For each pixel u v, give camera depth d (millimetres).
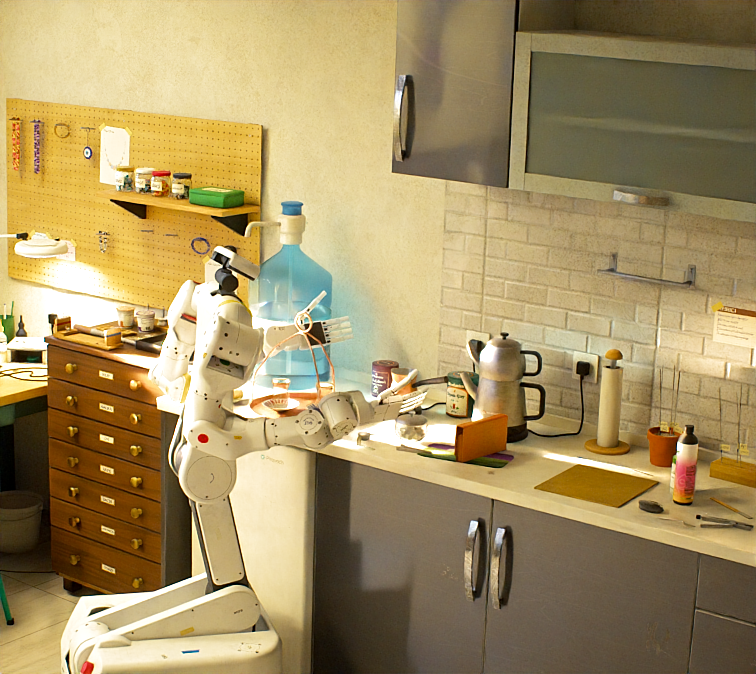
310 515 4740
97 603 4603
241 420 4288
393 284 5075
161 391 5155
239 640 4446
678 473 4096
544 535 4158
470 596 4311
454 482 4292
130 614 4562
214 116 5416
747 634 3841
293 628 4834
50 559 5978
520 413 4611
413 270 5018
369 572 4545
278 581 4838
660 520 3994
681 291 4458
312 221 5233
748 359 4366
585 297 4651
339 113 5090
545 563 4171
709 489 4237
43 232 6010
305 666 4849
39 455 6284
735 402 4412
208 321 4276
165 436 4968
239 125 5323
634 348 4580
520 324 4803
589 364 4662
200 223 5506
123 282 5788
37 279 6076
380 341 5146
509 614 4270
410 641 4496
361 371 5214
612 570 4049
